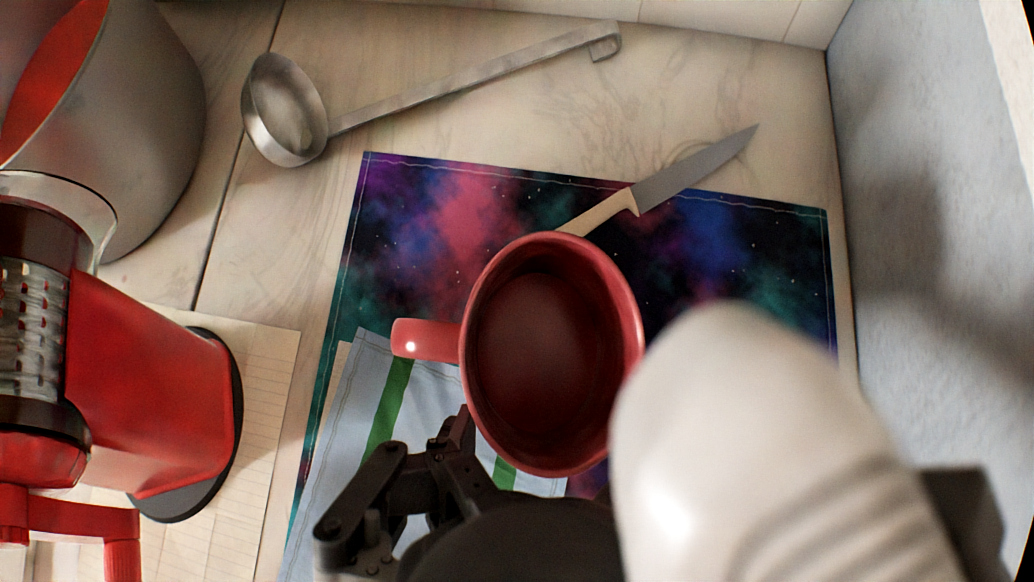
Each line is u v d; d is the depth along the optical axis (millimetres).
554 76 474
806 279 400
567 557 89
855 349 382
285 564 362
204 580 364
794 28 452
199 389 359
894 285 342
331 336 414
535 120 462
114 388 272
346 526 140
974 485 50
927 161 311
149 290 440
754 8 444
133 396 287
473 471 161
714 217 421
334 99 485
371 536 145
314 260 436
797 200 421
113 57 356
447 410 387
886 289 352
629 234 422
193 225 456
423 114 472
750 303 397
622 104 460
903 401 320
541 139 455
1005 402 225
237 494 382
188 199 465
